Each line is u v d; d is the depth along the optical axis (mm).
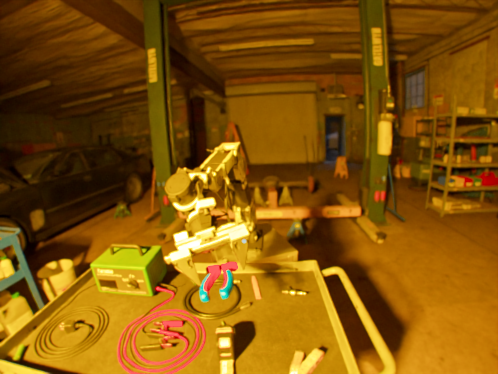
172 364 440
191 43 5207
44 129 8222
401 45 5212
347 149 9574
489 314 1239
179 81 6384
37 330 503
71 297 654
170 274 810
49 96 5873
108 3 2390
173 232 3076
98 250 2747
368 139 3111
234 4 3553
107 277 656
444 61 4481
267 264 796
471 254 1982
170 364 438
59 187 2922
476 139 2634
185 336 523
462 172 4307
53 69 4027
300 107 9375
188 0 2856
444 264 1906
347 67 7677
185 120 10271
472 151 3553
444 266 1876
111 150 4409
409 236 2582
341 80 8859
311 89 8749
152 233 3287
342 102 9096
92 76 4800
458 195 4001
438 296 1518
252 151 10159
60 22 2454
